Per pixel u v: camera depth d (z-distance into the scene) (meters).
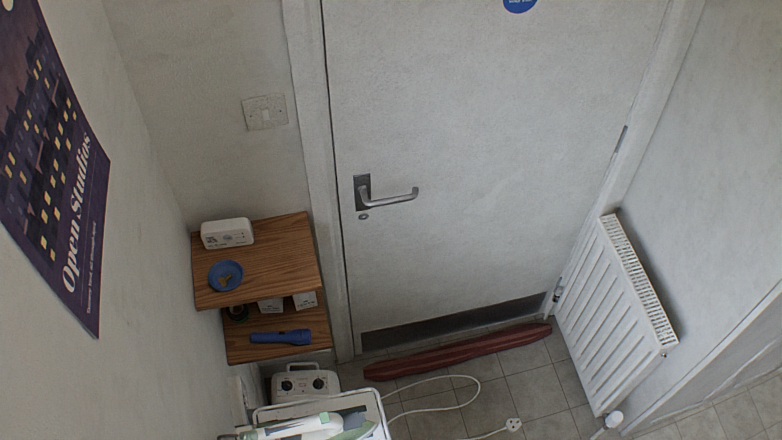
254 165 1.308
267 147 1.274
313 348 1.600
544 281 2.110
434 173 1.476
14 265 0.480
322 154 1.311
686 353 1.530
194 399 1.095
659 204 1.580
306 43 1.063
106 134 0.857
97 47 0.853
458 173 1.498
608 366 1.756
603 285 1.723
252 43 1.053
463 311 2.138
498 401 2.121
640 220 1.700
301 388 1.904
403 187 1.492
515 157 1.499
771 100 1.051
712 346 1.399
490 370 2.199
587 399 2.111
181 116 1.146
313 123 1.228
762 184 1.132
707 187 1.343
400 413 2.098
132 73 1.031
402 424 2.072
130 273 0.866
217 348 1.483
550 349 2.246
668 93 1.429
